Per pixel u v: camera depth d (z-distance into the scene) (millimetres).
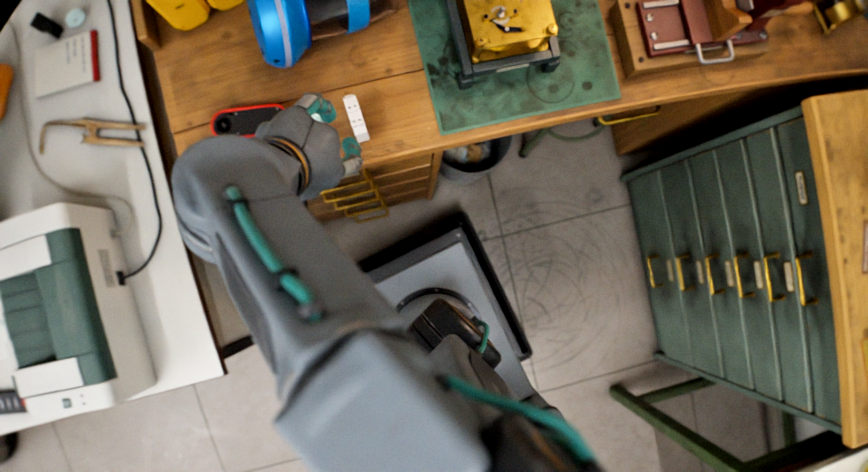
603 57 745
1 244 688
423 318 568
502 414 214
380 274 1384
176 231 858
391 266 1385
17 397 843
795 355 1029
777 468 1046
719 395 1838
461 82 693
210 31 677
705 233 1264
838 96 780
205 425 1636
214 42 680
